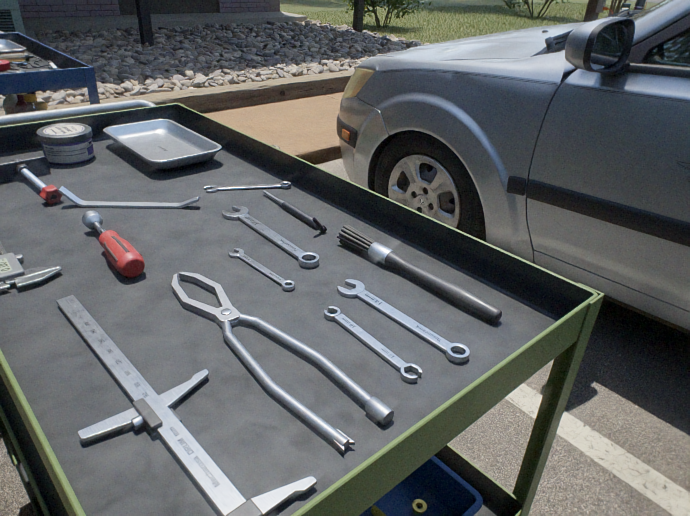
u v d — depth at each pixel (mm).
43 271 627
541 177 1775
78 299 596
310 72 4765
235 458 420
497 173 1879
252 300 609
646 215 1552
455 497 754
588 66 1397
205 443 431
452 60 2056
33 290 607
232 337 534
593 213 1668
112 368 490
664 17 1458
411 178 2237
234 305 599
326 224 788
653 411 1643
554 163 1724
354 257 706
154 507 381
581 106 1615
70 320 554
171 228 755
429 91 2025
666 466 1465
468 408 441
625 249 1646
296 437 440
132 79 4172
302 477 407
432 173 2180
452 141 1978
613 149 1573
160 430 430
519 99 1760
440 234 699
